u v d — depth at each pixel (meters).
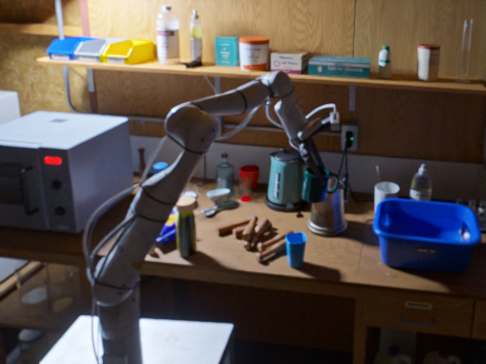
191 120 1.026
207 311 2.289
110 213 1.752
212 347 1.248
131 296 1.125
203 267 1.467
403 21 1.848
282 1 1.880
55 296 1.824
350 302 2.189
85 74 2.148
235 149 2.048
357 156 1.995
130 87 2.043
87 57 1.812
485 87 1.877
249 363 2.168
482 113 1.904
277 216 1.790
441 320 1.435
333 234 1.665
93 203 1.657
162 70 1.782
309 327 2.248
